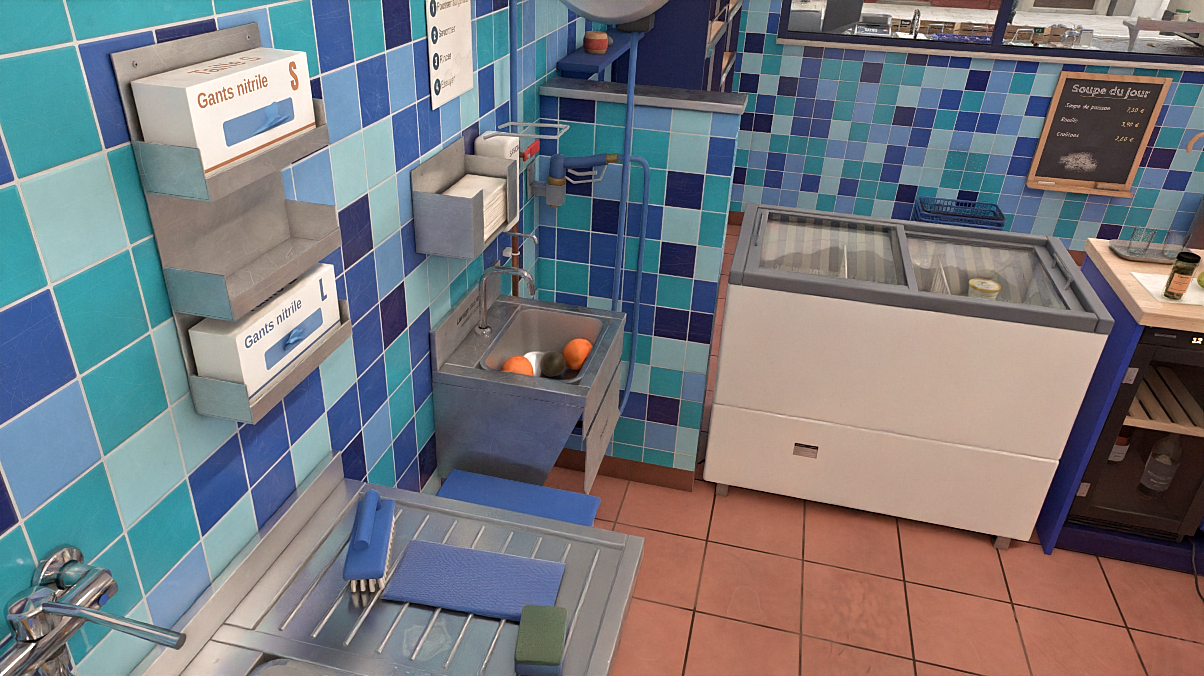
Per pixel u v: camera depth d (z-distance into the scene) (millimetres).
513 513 1419
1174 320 2218
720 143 2284
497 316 2097
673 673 2206
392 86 1484
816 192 4934
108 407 946
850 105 4667
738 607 2415
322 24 1244
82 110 854
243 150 988
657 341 2619
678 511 2771
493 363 1960
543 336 2169
